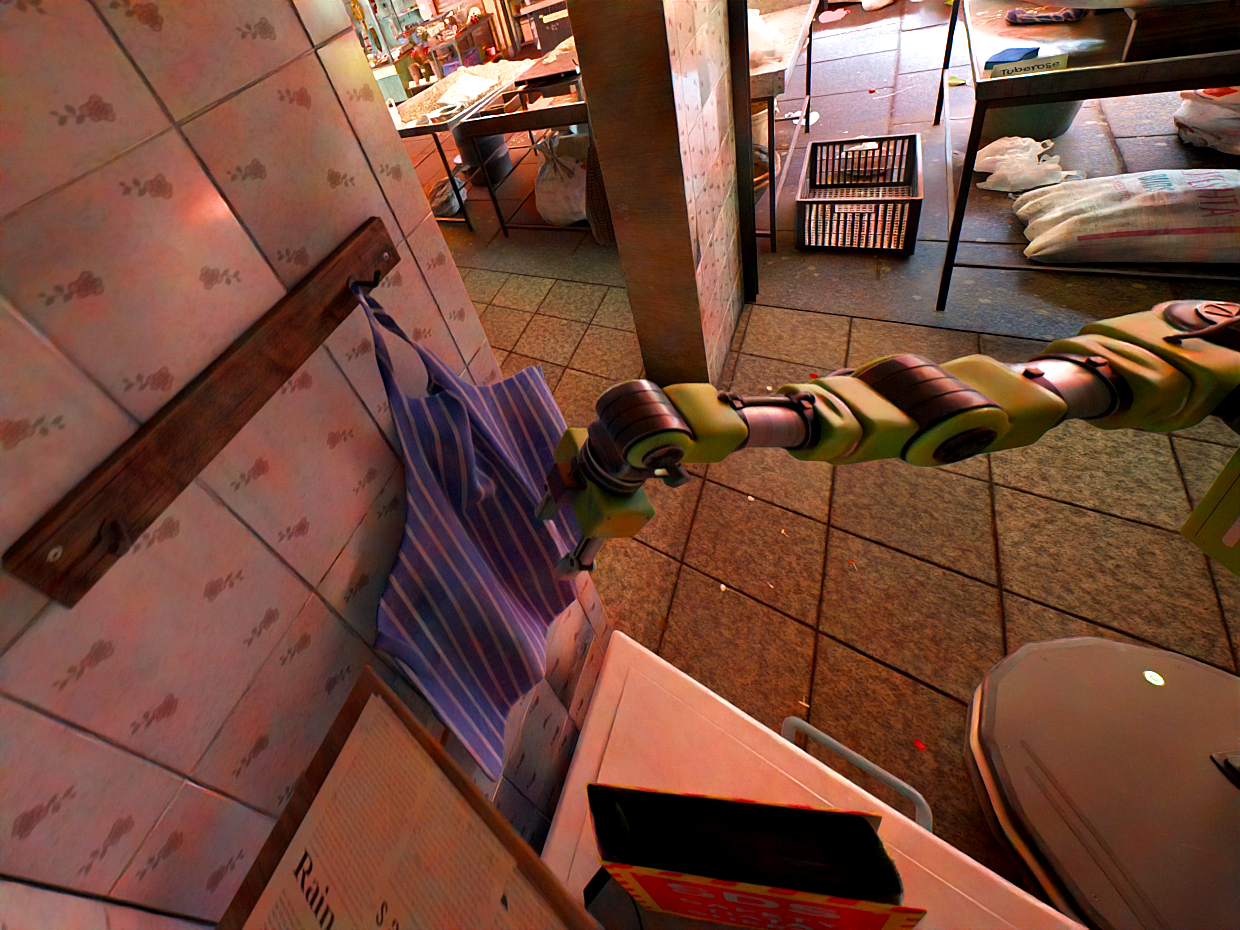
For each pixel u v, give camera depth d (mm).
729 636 1265
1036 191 1794
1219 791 723
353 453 497
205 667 396
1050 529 1191
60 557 302
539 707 861
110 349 329
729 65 1567
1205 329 469
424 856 319
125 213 330
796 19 2423
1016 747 834
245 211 392
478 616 601
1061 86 1239
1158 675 830
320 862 336
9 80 282
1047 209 1742
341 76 453
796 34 2255
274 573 438
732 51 1552
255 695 433
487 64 3730
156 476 339
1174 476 1177
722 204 1645
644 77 1200
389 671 562
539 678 744
